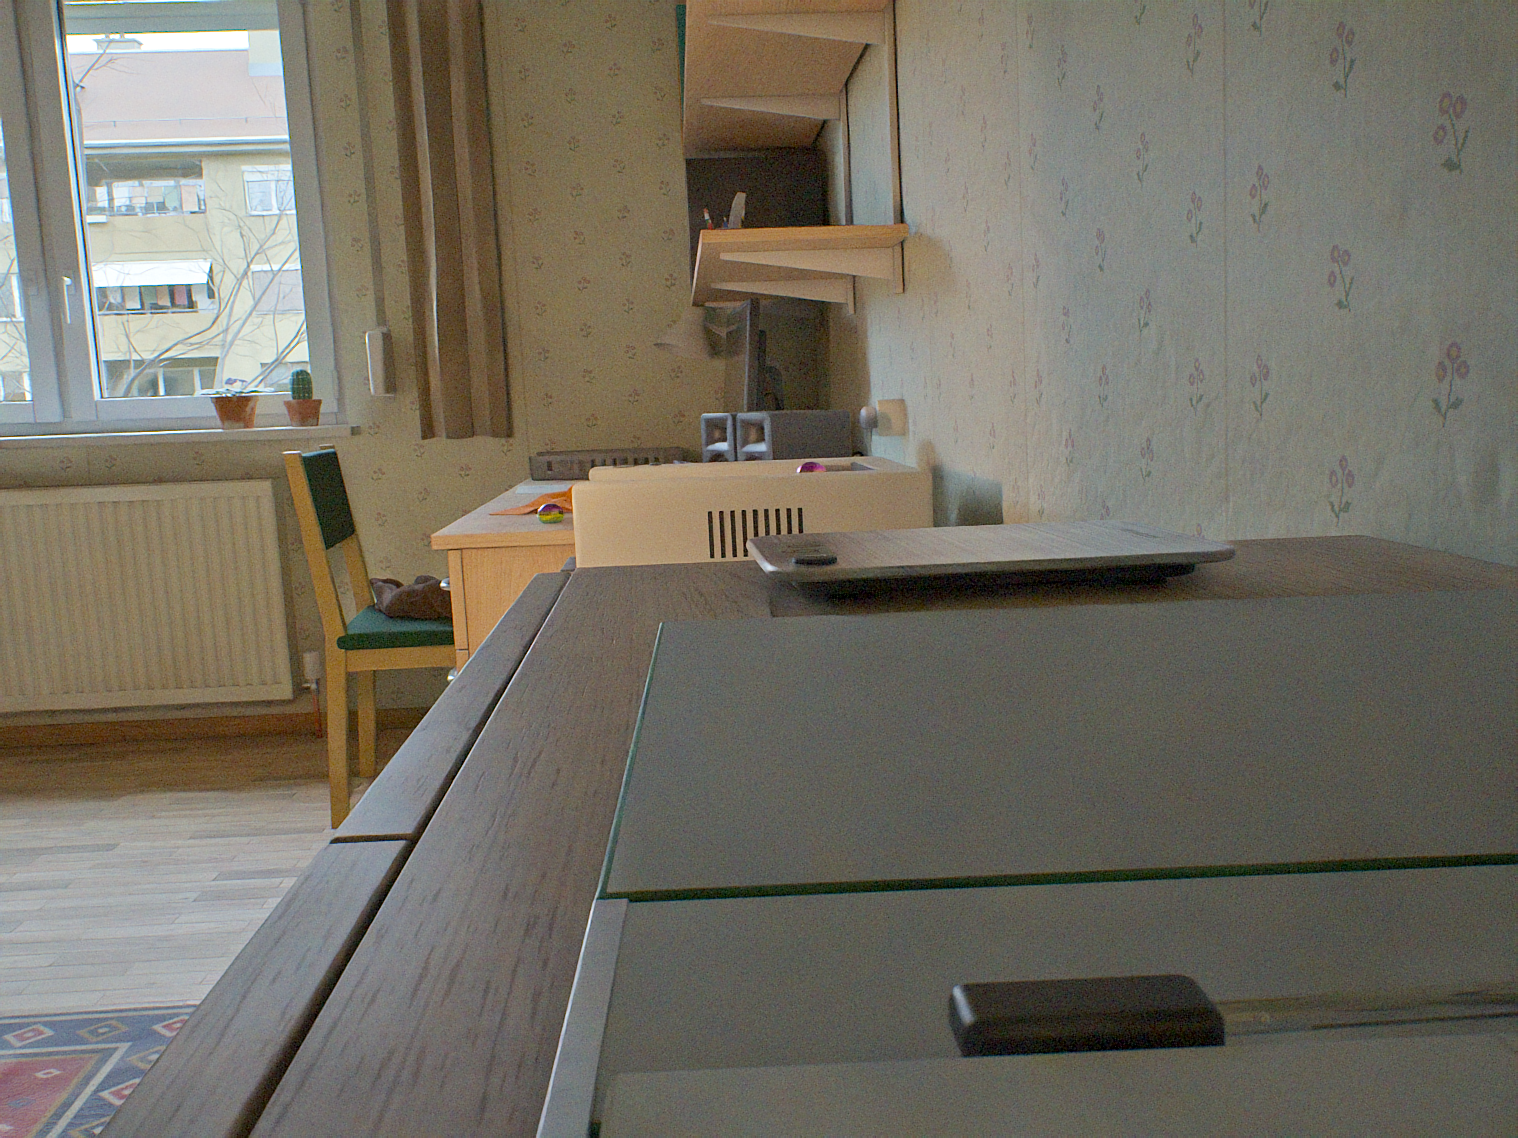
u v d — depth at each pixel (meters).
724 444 2.173
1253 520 0.879
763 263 2.130
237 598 3.417
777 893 0.238
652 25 3.405
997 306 1.539
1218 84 0.895
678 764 0.319
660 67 3.419
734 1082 0.137
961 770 0.306
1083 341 1.223
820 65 2.429
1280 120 0.808
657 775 0.311
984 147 1.558
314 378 3.545
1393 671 0.390
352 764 3.250
